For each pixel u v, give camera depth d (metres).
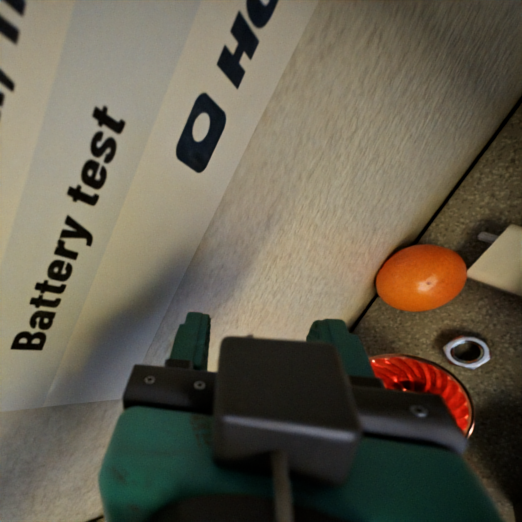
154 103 0.161
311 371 0.105
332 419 0.091
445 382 0.445
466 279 0.496
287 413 0.094
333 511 0.097
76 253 0.173
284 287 0.349
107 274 0.192
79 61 0.135
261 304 0.337
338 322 0.171
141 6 0.140
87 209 0.165
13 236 0.150
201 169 0.197
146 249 0.201
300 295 0.384
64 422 0.237
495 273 0.458
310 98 0.232
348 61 0.238
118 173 0.166
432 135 0.379
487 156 0.491
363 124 0.287
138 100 0.156
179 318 0.263
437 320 0.510
